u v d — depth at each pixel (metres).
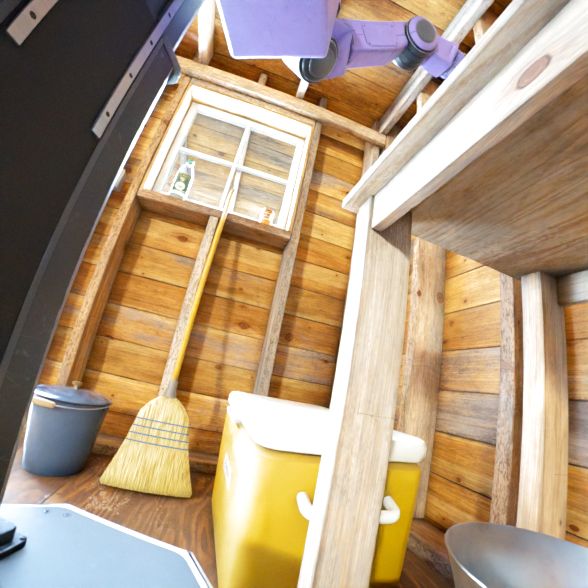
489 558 0.376
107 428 1.184
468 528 0.393
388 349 0.410
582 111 0.247
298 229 1.480
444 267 1.183
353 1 1.197
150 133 1.525
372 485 0.362
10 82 0.169
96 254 1.320
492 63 0.232
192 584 0.230
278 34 0.389
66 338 1.211
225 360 1.393
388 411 0.390
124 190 1.421
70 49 0.204
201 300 1.420
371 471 0.365
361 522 0.347
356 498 0.352
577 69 0.170
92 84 0.233
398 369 0.408
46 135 0.204
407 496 0.516
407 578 0.636
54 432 0.775
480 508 0.749
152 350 1.309
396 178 0.398
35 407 0.780
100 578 0.209
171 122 1.416
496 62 0.231
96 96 0.240
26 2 0.164
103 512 0.671
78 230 0.254
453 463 0.891
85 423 0.834
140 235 1.399
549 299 0.547
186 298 1.256
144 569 0.234
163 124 1.397
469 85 0.258
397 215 0.396
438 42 0.594
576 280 0.524
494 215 0.436
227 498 0.612
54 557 0.216
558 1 0.177
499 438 0.633
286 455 0.474
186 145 2.722
